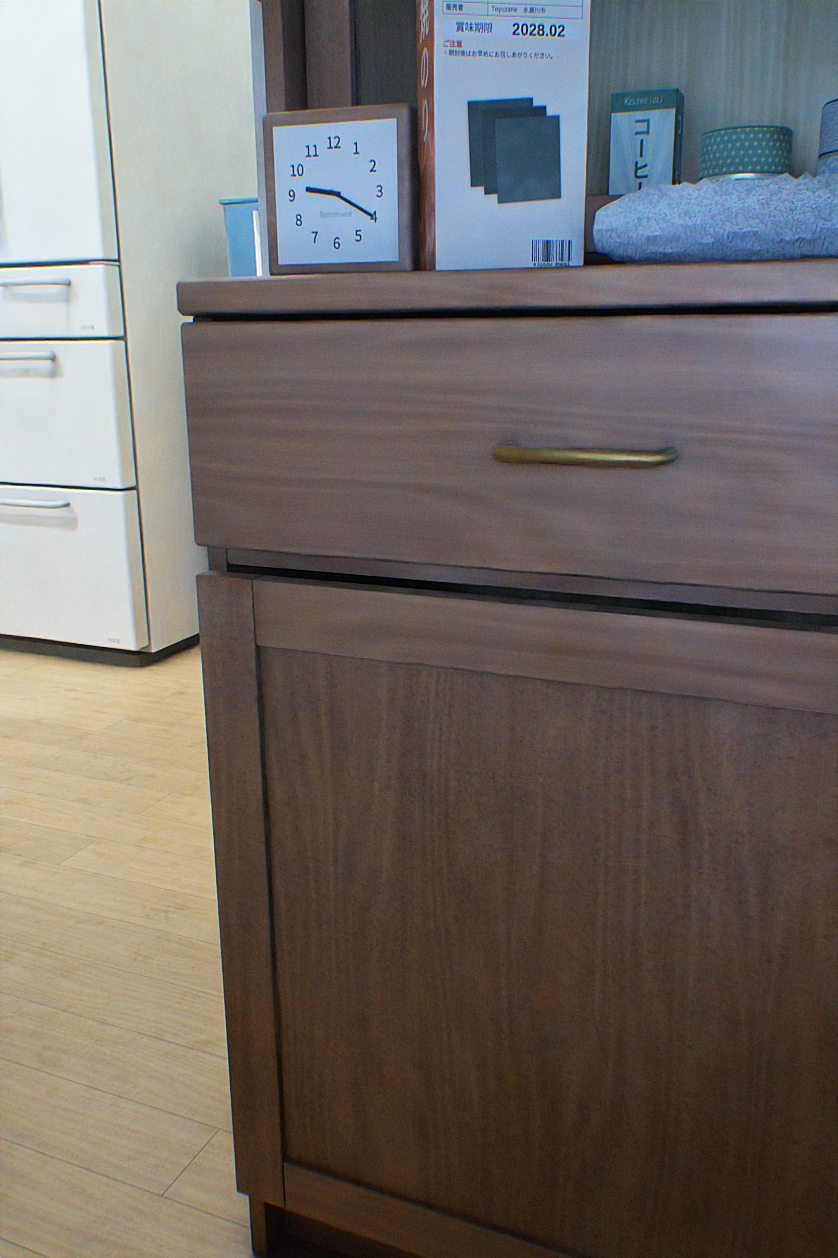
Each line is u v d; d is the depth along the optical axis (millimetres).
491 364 732
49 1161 1193
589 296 695
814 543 677
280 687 874
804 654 697
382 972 904
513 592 1273
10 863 1866
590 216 853
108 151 2617
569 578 770
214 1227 1103
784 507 679
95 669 2937
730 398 676
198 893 1759
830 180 674
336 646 836
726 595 729
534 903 829
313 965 932
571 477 729
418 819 852
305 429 800
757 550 692
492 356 730
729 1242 834
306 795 890
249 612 860
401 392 763
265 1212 1053
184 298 813
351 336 767
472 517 765
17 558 2983
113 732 2472
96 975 1538
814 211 673
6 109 2641
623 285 685
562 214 756
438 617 795
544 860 817
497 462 747
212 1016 1443
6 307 2788
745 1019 783
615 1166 859
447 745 825
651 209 710
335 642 835
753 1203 818
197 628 3145
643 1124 839
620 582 756
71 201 2632
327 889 905
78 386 2759
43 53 2562
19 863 1865
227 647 877
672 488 704
